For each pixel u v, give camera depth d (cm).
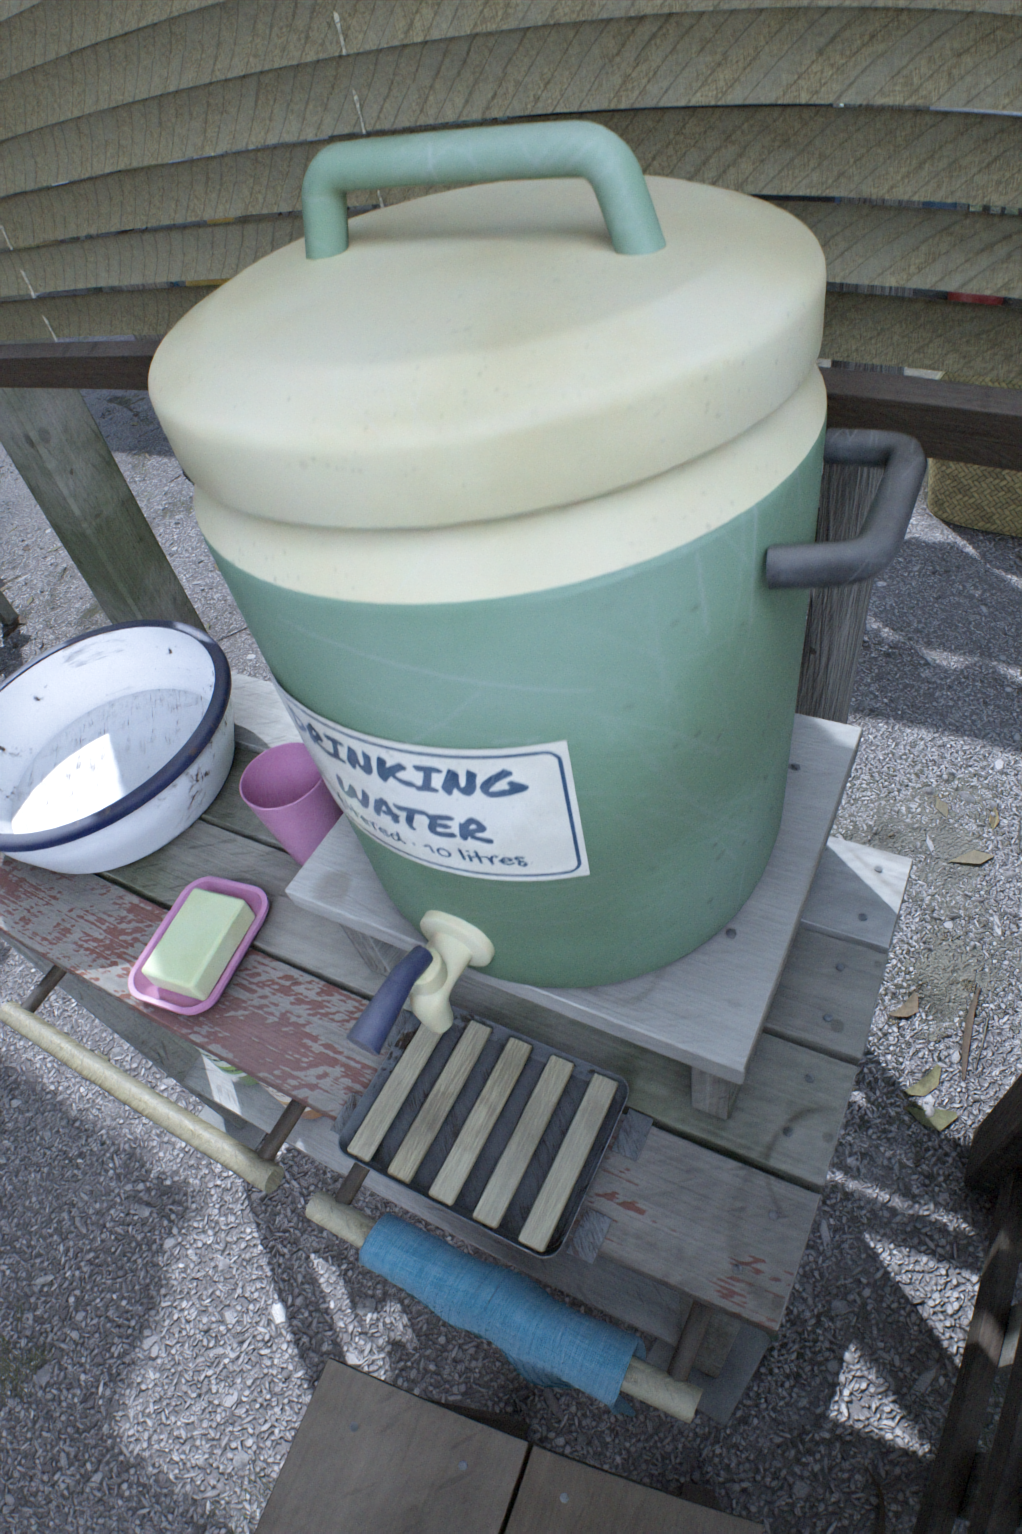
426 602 28.0
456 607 28.0
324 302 29.9
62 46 52.4
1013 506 208.9
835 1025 61.0
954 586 206.4
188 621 129.0
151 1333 121.6
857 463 35.3
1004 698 180.0
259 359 27.0
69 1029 159.4
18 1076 154.4
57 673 91.7
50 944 76.3
